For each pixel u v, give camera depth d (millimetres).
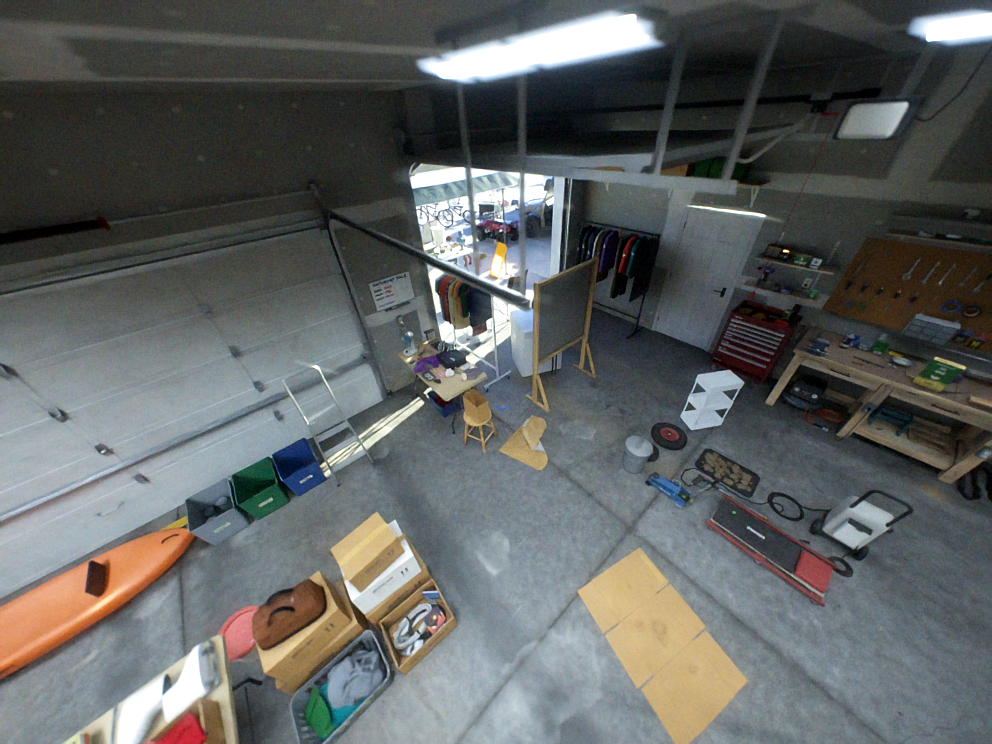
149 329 2736
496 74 2419
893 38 1899
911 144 2965
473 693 2258
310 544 3120
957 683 2182
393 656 2269
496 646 2452
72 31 906
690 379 4721
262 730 2168
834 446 3701
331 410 3461
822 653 2332
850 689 2184
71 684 2399
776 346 4046
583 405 4411
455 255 7303
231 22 913
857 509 2634
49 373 2480
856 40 1889
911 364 3362
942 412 3101
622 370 4959
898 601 2548
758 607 2562
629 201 5126
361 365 4204
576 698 2214
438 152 2977
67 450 2734
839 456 3595
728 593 2644
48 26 856
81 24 856
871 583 2650
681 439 3771
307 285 3378
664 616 2543
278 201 2975
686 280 5007
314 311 3537
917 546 2849
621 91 4549
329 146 3043
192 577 2939
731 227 4287
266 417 3696
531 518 3214
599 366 5063
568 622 2546
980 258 2935
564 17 1065
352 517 3313
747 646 2382
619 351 5350
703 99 3924
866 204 3318
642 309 5776
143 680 2397
